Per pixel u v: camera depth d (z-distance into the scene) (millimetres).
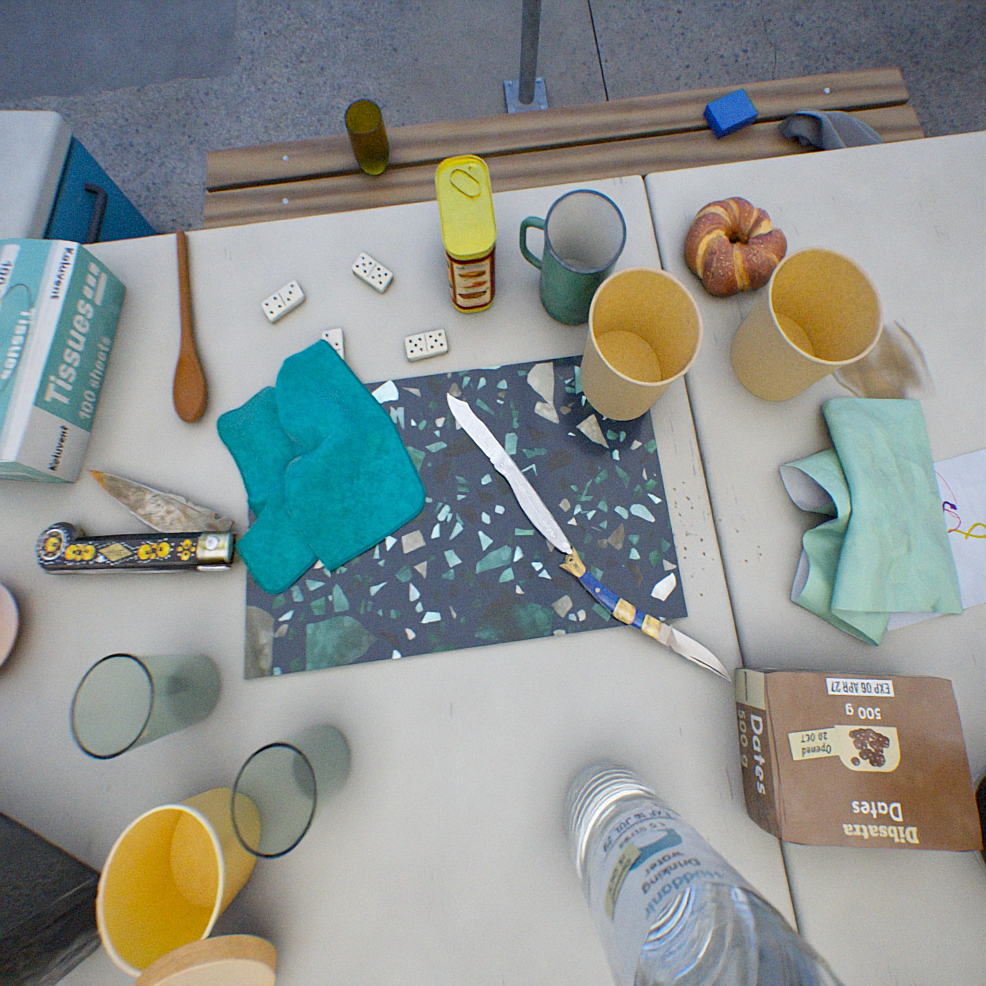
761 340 420
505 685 410
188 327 483
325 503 423
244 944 322
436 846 383
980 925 365
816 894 371
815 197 520
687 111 924
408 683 412
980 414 459
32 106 1544
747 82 1518
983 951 361
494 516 441
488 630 417
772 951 223
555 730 401
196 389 469
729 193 523
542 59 1554
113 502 453
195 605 430
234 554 430
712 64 1538
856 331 417
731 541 435
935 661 409
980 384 467
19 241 450
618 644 416
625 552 431
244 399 476
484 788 392
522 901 373
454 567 430
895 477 421
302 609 424
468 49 1569
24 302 434
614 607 410
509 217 520
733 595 428
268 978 343
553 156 904
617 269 503
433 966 365
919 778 346
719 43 1558
